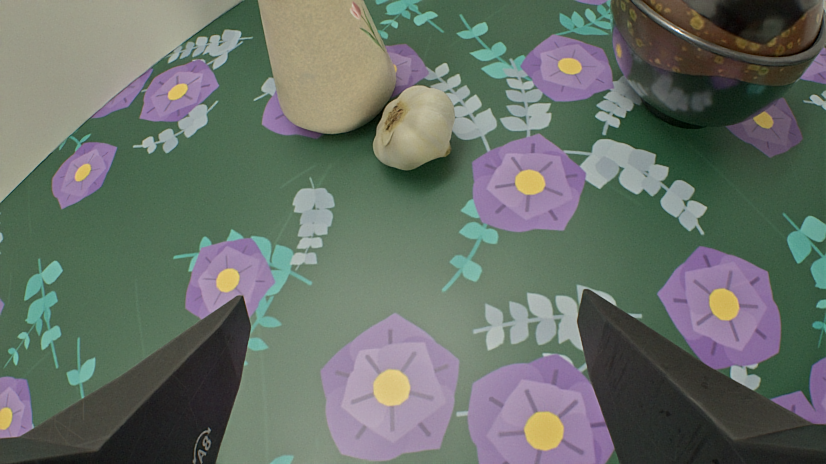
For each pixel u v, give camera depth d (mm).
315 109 256
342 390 212
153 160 294
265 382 217
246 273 246
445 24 322
